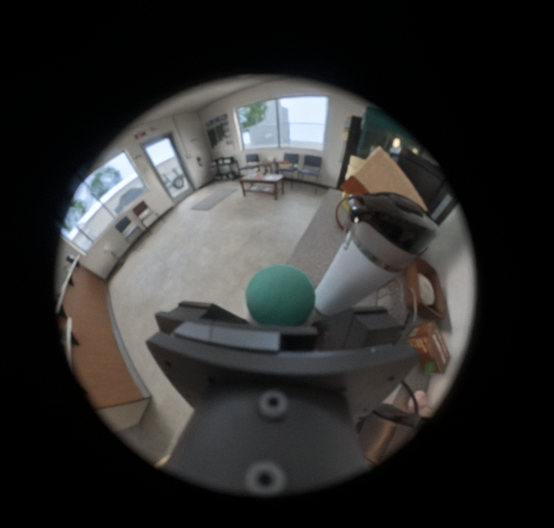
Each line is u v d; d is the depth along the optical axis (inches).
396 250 2.71
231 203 91.72
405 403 4.90
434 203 5.14
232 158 101.68
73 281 27.99
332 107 30.35
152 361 39.94
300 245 14.64
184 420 28.16
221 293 53.08
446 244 7.18
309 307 4.22
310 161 76.61
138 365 38.53
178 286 57.44
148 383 34.71
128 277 68.33
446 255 7.25
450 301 5.91
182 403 31.85
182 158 84.16
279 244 62.96
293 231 66.95
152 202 87.49
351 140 22.75
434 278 8.17
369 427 2.67
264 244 63.90
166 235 83.96
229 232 71.99
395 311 9.56
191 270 61.26
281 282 4.77
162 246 77.23
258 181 77.22
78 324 20.73
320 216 17.33
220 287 54.51
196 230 78.73
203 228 78.47
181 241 75.38
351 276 5.06
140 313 52.20
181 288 56.63
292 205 81.17
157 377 36.51
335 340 2.84
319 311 10.07
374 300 10.52
